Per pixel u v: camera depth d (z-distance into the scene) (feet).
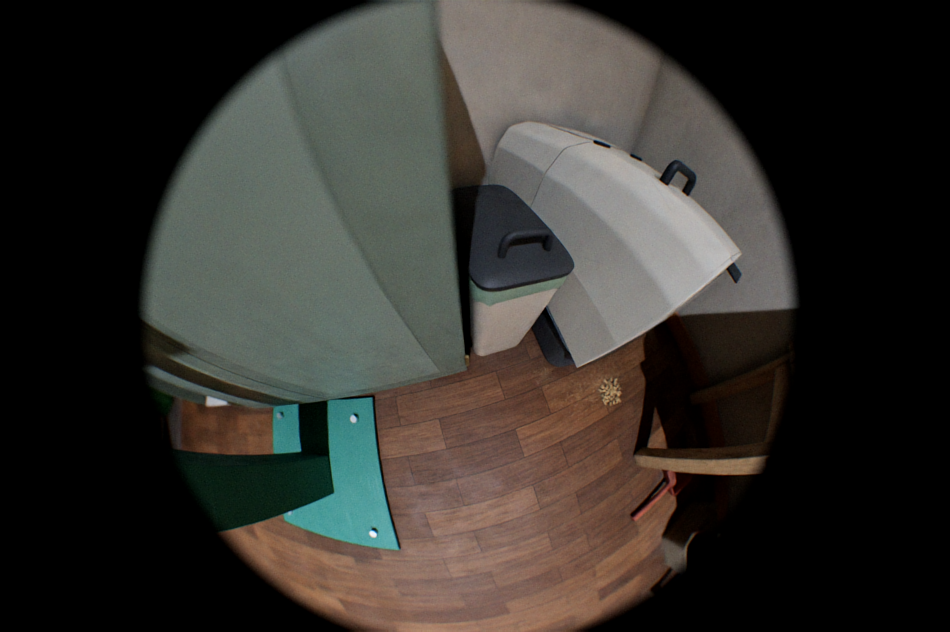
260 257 0.165
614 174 0.495
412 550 0.687
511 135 0.965
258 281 0.192
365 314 0.375
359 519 0.758
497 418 1.213
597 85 0.590
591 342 0.767
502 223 0.717
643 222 0.439
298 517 0.632
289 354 0.404
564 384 1.308
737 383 0.513
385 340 0.503
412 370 0.823
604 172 0.525
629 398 1.197
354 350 0.501
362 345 0.489
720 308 0.791
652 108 0.575
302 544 0.491
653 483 0.770
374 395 1.285
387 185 0.177
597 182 0.562
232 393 0.513
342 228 0.199
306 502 0.563
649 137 0.850
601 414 1.166
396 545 0.678
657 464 0.691
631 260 0.507
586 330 0.790
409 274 0.320
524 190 0.990
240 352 0.301
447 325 0.534
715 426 0.719
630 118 0.803
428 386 1.329
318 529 0.624
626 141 1.063
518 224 0.716
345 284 0.284
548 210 0.855
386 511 0.824
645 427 1.050
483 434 1.161
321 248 0.209
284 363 0.436
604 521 0.709
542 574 0.526
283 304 0.257
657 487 0.736
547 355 1.333
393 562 0.602
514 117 0.947
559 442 1.100
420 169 0.173
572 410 1.207
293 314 0.289
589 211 0.625
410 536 0.755
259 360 0.370
